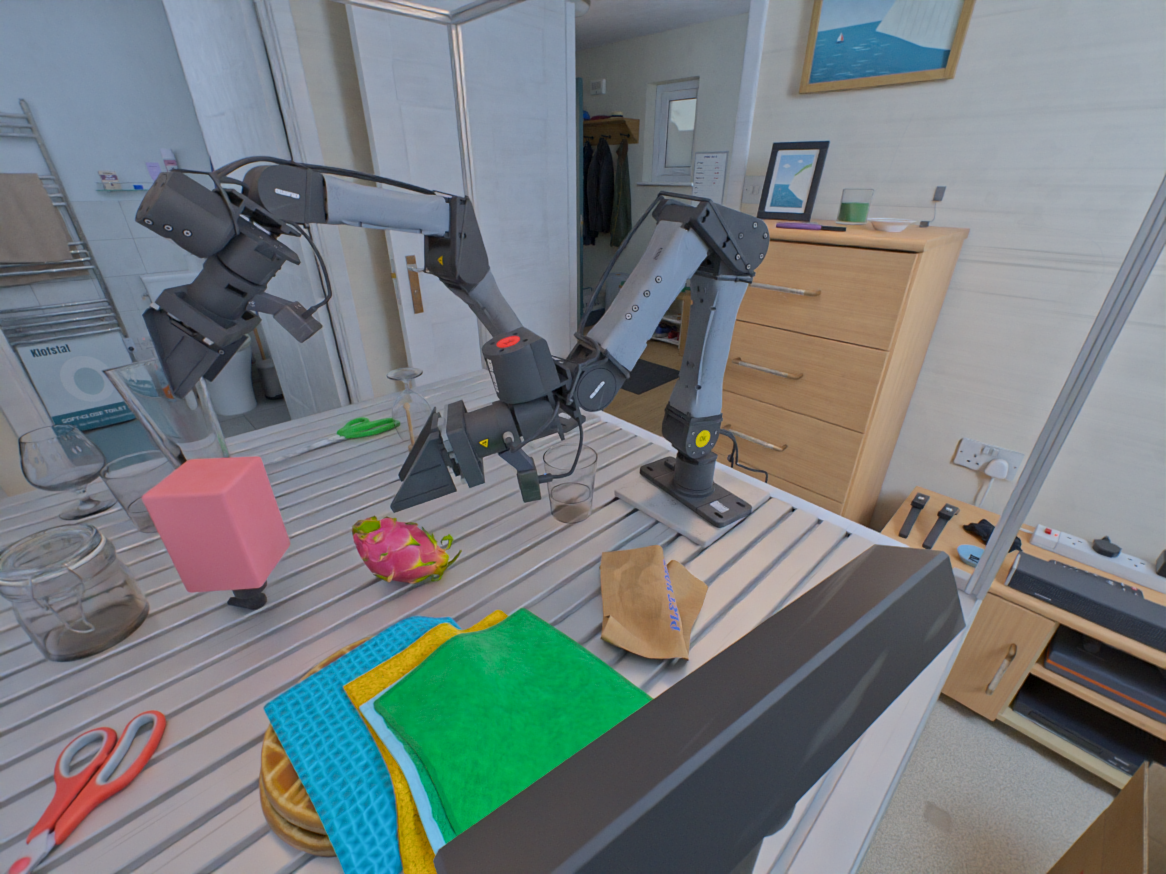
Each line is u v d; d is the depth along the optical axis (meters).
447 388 1.207
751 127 1.638
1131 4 1.031
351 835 0.356
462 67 1.026
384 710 0.426
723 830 0.106
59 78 2.519
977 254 1.337
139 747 0.447
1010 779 1.239
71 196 2.678
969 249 1.345
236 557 0.520
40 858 0.369
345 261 1.919
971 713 1.392
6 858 0.374
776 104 1.566
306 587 0.622
